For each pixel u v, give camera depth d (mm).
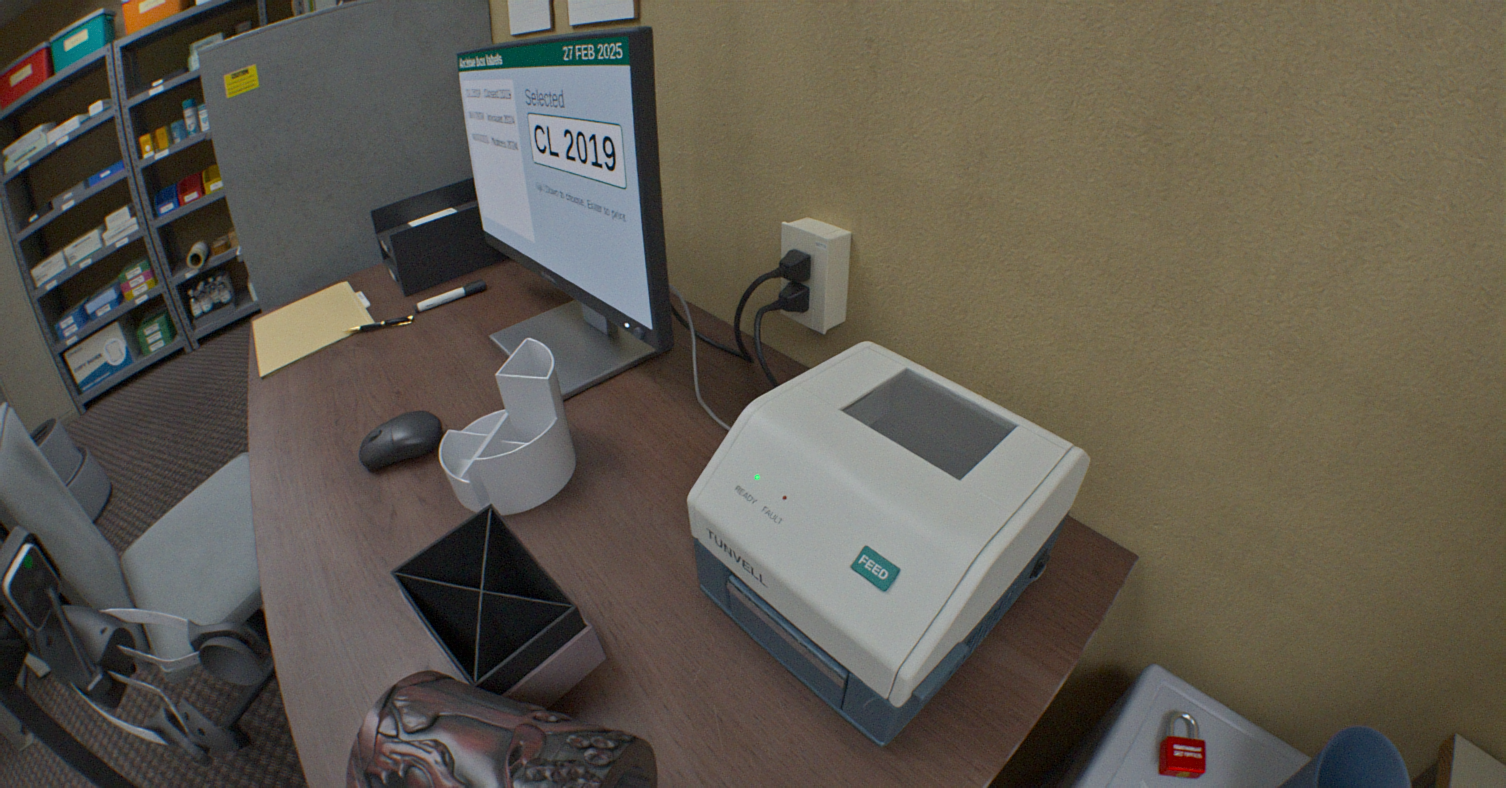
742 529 386
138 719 751
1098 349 471
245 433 1740
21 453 394
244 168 846
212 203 2355
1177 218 375
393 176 1112
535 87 569
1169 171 365
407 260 931
